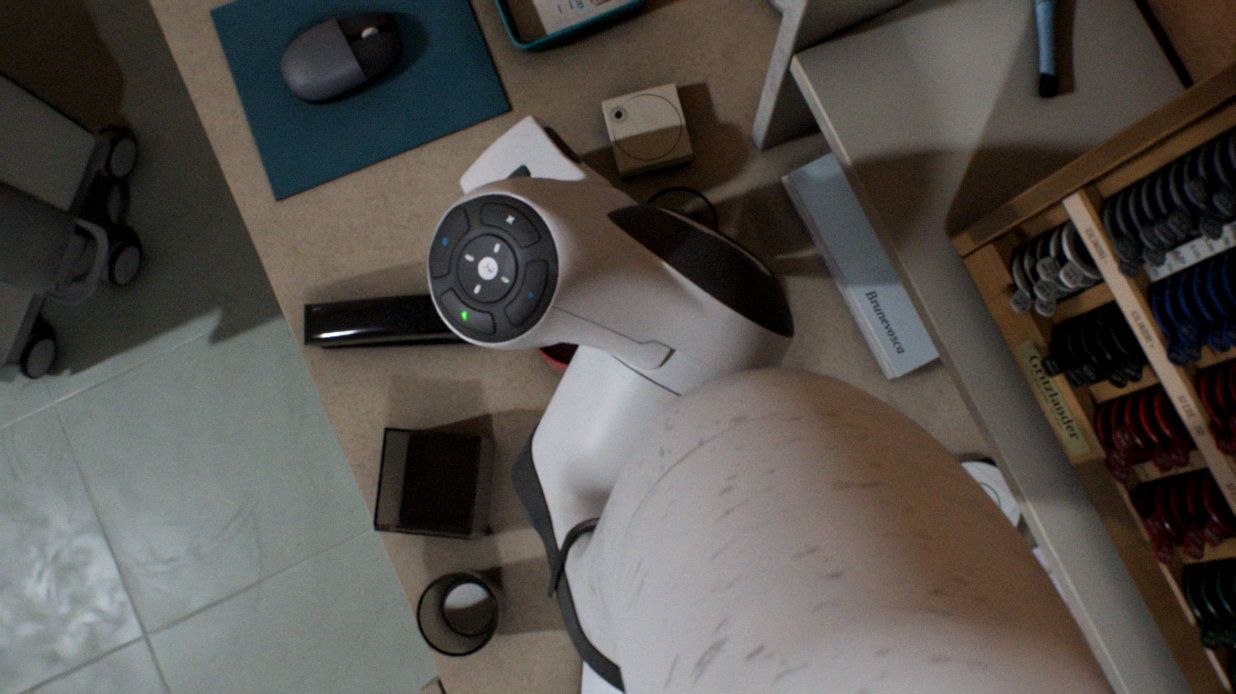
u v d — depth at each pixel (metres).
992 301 0.653
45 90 1.759
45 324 1.680
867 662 0.193
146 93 1.748
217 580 1.639
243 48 0.941
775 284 0.519
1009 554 0.225
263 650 1.621
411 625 1.613
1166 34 0.700
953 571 0.210
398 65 0.931
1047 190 0.589
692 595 0.232
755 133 0.889
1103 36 0.696
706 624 0.222
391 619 1.616
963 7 0.704
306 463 1.654
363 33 0.902
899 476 0.242
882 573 0.209
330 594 1.626
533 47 0.907
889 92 0.699
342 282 0.912
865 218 0.868
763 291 0.505
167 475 1.665
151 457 1.670
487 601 0.848
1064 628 0.210
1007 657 0.194
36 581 1.656
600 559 0.330
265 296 1.692
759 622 0.211
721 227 0.898
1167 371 0.567
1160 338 0.564
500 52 0.930
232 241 1.707
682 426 0.299
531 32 0.925
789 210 0.897
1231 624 0.581
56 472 1.676
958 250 0.662
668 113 0.891
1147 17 0.711
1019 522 0.853
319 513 1.643
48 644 1.642
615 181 0.909
